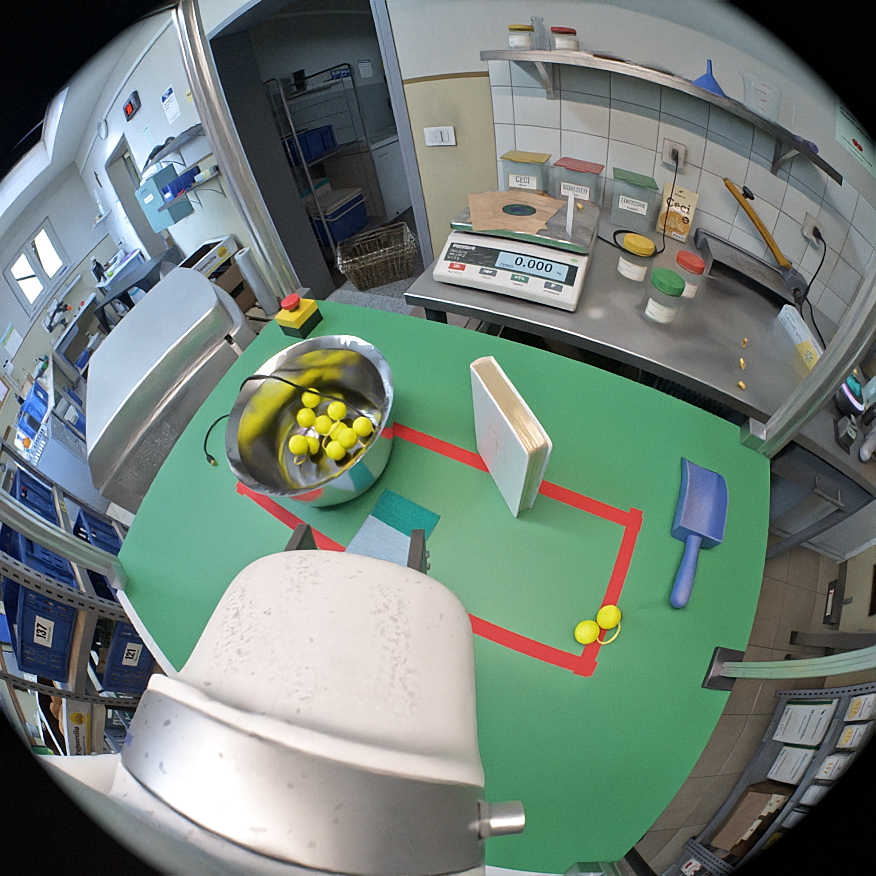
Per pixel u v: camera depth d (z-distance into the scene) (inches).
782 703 20.80
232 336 28.57
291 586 2.65
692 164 21.77
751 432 15.56
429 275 26.80
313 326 26.04
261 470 16.83
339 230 84.73
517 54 15.02
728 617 11.94
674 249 27.36
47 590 10.77
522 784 9.60
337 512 18.03
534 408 19.90
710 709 9.42
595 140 26.14
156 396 24.47
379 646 2.28
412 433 19.99
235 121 35.04
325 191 85.60
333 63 61.52
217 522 18.40
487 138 31.89
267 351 25.81
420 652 2.39
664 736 9.44
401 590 2.89
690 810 16.47
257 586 2.67
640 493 16.47
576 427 18.95
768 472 15.38
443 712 1.98
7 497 6.37
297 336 25.68
